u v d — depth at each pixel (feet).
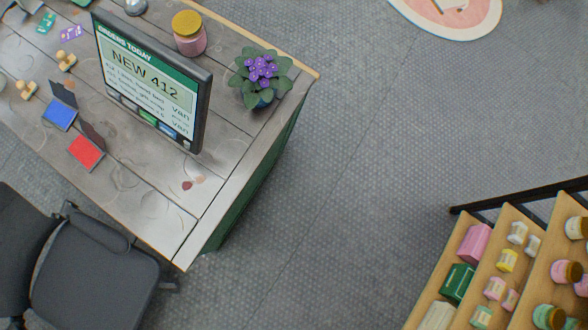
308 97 6.703
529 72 6.922
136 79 2.438
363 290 5.780
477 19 7.208
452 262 5.377
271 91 3.025
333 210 6.153
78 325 4.181
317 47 6.988
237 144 3.340
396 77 6.828
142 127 3.384
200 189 3.230
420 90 6.758
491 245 4.310
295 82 3.503
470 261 5.218
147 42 2.085
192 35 3.202
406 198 6.196
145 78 2.354
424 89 6.765
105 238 3.882
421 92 6.747
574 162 6.348
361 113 6.623
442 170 6.328
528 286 3.137
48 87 3.504
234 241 6.021
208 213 3.173
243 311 5.708
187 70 2.038
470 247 5.091
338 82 6.788
